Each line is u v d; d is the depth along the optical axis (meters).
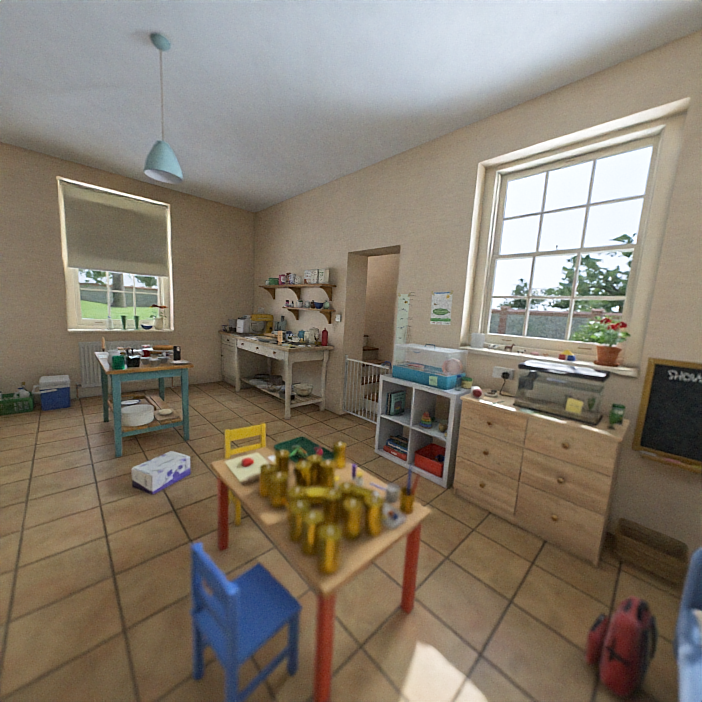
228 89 2.275
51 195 3.593
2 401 3.291
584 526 1.720
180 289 4.662
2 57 2.089
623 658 1.089
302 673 1.135
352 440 3.186
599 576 1.648
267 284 4.735
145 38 1.870
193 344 4.897
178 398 4.219
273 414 3.811
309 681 1.112
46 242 3.617
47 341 3.736
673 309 1.741
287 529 1.178
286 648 1.103
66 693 1.040
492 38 1.736
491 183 2.568
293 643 1.107
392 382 2.931
